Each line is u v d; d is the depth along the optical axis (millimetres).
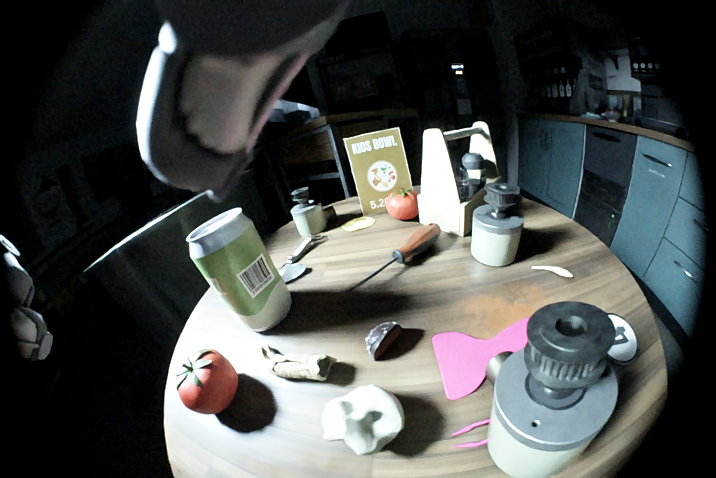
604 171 605
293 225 413
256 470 68
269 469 69
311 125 756
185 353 163
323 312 190
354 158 333
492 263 177
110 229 1622
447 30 1113
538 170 1327
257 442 86
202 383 94
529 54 872
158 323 394
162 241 288
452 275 188
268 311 171
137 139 1986
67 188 890
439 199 241
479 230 176
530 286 142
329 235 331
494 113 1468
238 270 146
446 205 236
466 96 1442
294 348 158
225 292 147
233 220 143
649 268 326
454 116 1569
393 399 88
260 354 143
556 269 137
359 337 156
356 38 1501
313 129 794
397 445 78
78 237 1095
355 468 69
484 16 991
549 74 796
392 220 323
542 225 204
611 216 620
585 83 594
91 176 1254
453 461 60
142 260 298
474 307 148
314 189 3933
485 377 97
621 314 69
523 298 135
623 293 79
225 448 79
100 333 1036
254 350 162
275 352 157
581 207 896
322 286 225
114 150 1582
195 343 176
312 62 1766
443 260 211
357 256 260
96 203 1382
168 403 106
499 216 166
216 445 80
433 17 1308
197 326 202
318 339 163
